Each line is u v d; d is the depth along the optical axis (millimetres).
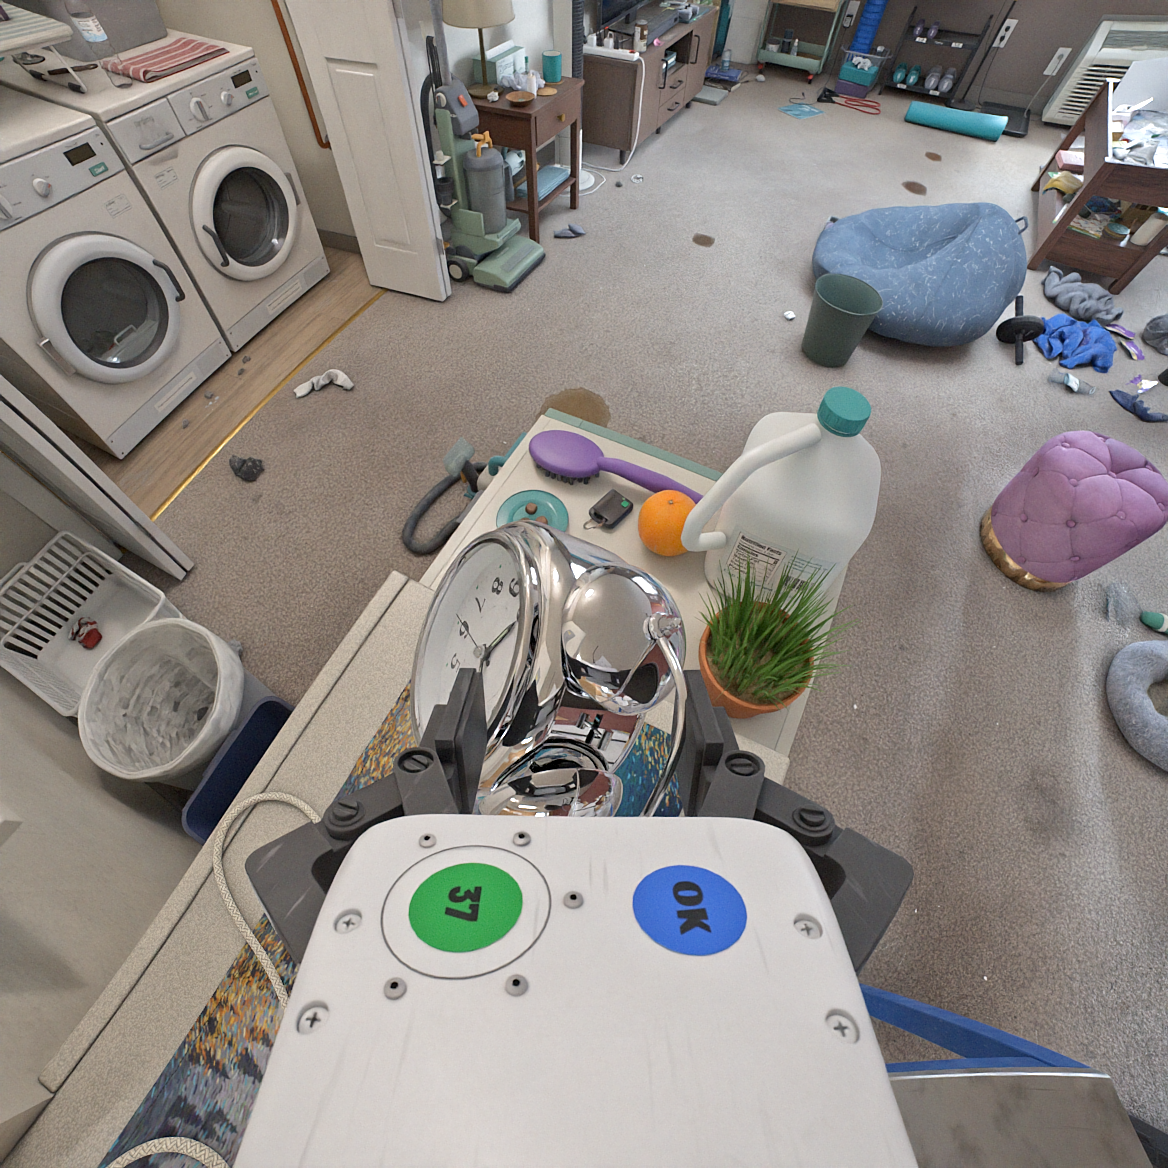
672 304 2240
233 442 1886
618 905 97
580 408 1942
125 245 1516
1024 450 1904
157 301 1708
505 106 1969
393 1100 66
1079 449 1396
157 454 1868
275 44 1772
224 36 1833
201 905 421
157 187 1557
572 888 101
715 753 152
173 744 1277
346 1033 75
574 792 189
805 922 95
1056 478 1374
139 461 1854
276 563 1650
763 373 2047
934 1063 500
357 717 502
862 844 128
